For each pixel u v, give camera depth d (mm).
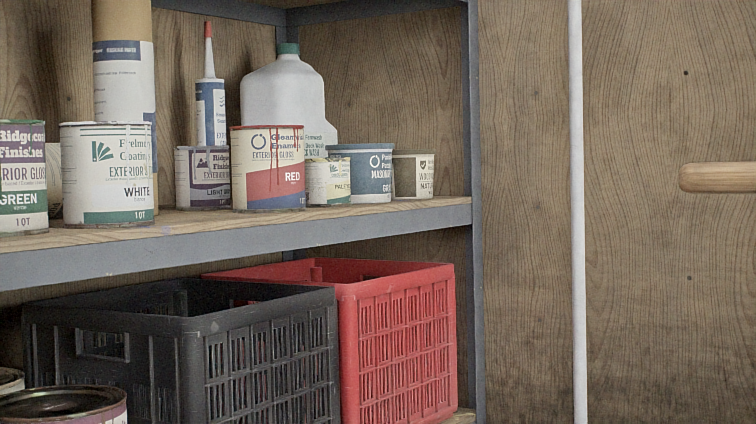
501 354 1821
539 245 1767
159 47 1766
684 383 1635
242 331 1324
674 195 1627
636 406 1683
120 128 1147
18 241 1001
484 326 1838
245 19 1944
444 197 1792
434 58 1865
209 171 1532
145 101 1377
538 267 1770
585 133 1707
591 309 1719
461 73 1835
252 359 1334
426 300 1725
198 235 1215
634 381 1683
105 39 1358
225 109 1910
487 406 1844
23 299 1533
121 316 1293
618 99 1670
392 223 1579
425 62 1876
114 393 1219
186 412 1242
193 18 1836
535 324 1780
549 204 1751
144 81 1375
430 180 1745
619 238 1683
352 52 1969
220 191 1545
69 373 1363
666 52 1621
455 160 1852
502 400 1826
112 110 1361
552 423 1772
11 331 1516
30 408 1174
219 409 1287
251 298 1588
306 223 1394
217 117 1709
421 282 1695
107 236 1097
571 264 1735
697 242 1610
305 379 1449
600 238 1702
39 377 1396
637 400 1682
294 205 1410
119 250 1111
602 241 1700
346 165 1527
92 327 1323
